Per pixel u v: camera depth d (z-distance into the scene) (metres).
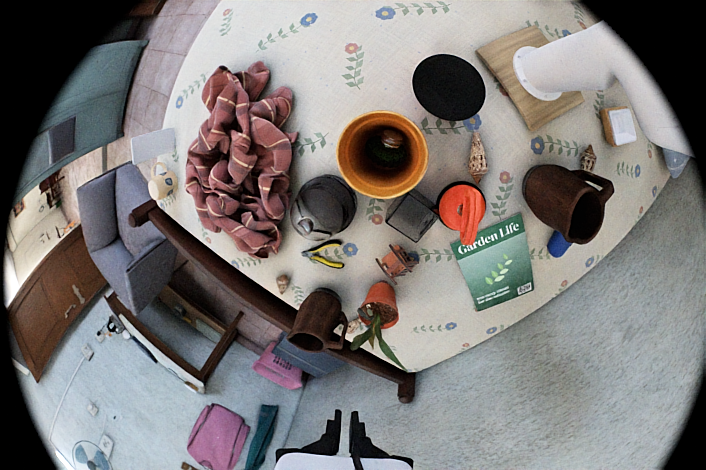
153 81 0.496
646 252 0.236
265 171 0.409
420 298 0.607
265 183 0.387
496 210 0.404
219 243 0.617
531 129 0.263
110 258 0.745
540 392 0.443
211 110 0.313
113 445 0.513
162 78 0.505
